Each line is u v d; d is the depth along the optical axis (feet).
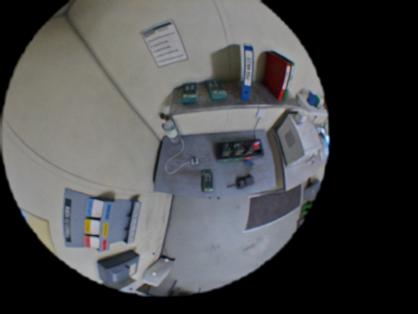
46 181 0.417
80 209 0.748
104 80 1.454
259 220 1.604
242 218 2.277
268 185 1.121
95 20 0.416
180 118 2.384
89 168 1.154
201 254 1.738
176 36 0.846
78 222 0.584
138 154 2.380
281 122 1.383
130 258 0.761
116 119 1.799
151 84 1.675
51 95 0.563
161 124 2.737
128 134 2.109
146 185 2.526
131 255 0.900
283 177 0.919
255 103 0.836
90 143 1.239
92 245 0.455
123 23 0.636
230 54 0.855
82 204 0.823
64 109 0.809
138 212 1.732
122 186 1.734
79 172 0.972
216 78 1.304
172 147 2.901
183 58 1.143
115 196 1.501
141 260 1.153
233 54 0.833
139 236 1.682
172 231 3.238
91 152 1.238
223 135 2.441
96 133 1.361
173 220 3.649
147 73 1.475
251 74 0.599
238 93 1.036
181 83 1.561
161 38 0.899
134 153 2.244
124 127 2.004
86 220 0.725
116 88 1.769
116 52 1.100
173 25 0.694
